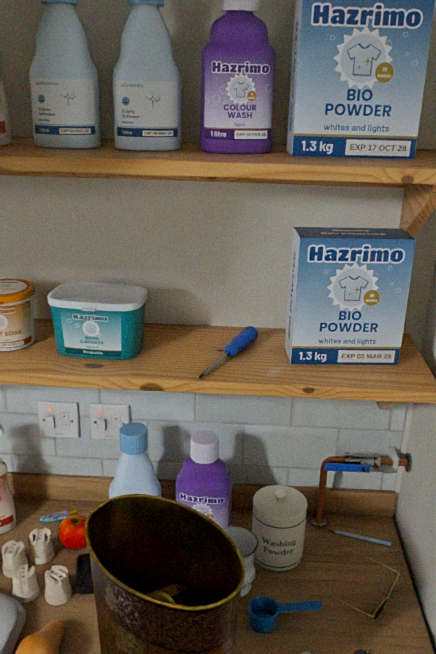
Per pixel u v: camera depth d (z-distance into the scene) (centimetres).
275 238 121.4
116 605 84.0
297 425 136.4
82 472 143.7
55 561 126.9
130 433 124.4
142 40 95.9
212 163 92.2
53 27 96.0
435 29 106.7
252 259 123.2
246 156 98.4
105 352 111.7
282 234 121.1
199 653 81.6
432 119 112.1
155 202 120.0
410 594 121.2
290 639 111.0
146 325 127.5
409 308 125.4
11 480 143.4
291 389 105.2
